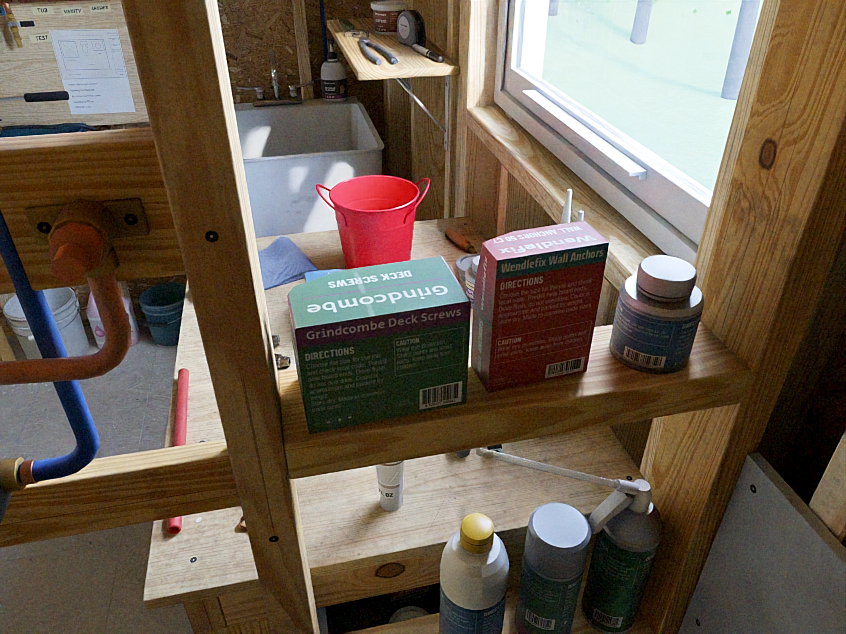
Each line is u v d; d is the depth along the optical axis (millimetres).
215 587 700
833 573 514
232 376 428
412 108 1912
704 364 547
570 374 535
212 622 764
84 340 2450
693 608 723
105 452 2045
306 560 639
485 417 502
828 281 620
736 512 625
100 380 2338
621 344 542
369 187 1263
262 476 483
